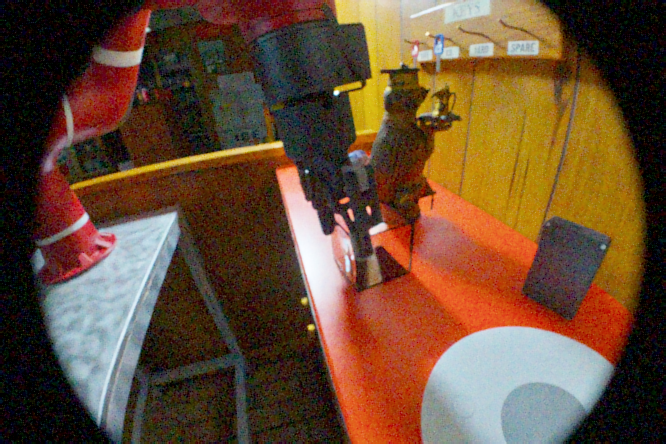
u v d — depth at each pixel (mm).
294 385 1125
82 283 472
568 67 264
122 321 381
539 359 206
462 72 440
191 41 4152
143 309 441
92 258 532
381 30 669
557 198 328
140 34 433
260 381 1150
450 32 415
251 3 178
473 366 210
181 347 1068
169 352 1064
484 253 365
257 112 4474
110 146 4475
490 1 319
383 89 745
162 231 633
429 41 474
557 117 300
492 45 344
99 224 713
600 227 277
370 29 726
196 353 1106
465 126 470
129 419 985
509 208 414
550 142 319
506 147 393
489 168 438
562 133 299
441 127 395
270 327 1145
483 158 446
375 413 203
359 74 228
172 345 1050
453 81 468
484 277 324
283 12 180
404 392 215
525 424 165
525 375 197
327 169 254
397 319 282
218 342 1108
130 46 431
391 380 225
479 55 373
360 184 226
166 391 1114
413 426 191
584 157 279
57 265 483
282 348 1224
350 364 242
